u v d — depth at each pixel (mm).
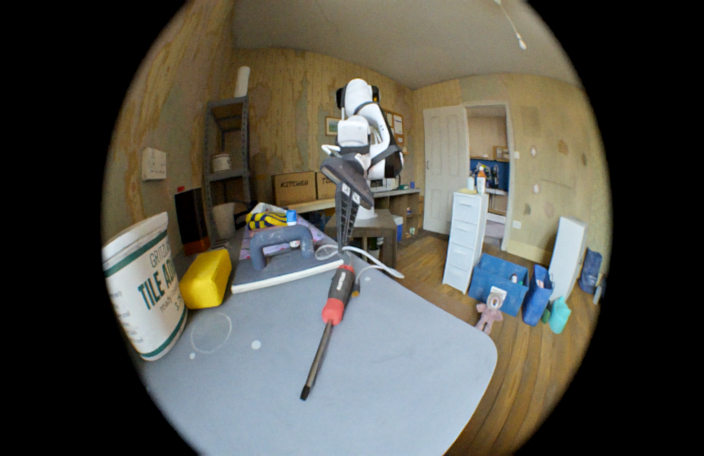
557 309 429
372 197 368
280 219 567
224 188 1338
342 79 1903
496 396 342
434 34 1077
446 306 1161
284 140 1676
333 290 221
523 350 480
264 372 118
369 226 842
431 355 139
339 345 166
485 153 3414
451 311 1096
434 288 1416
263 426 60
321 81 1747
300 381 118
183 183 466
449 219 2596
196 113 518
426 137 2604
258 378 108
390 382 118
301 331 183
